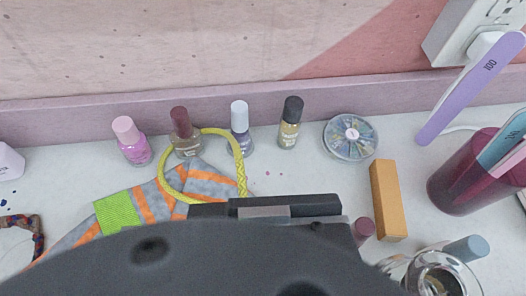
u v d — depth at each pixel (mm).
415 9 317
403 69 395
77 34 284
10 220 321
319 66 367
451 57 336
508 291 326
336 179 381
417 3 311
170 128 388
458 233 355
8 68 304
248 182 372
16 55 293
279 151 397
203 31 301
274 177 378
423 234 352
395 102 414
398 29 336
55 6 259
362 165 394
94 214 327
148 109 351
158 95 342
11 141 363
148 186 356
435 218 363
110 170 369
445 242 310
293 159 392
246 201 140
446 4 316
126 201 338
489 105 459
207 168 356
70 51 298
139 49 308
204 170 354
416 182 386
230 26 301
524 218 370
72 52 299
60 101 330
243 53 333
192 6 277
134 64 323
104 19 275
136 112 352
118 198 340
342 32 328
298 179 378
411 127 429
